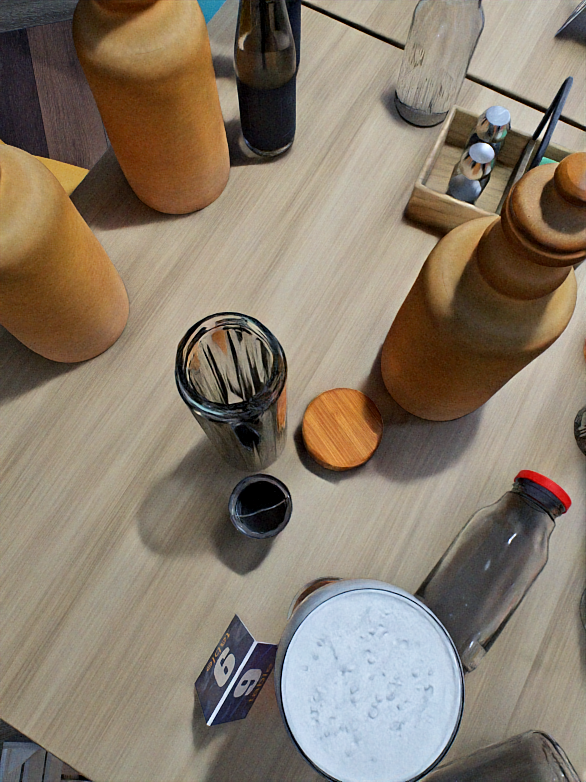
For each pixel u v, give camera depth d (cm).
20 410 50.5
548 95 61.4
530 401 51.5
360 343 52.8
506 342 34.2
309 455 49.7
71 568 46.7
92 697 44.0
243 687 40.5
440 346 37.2
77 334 46.8
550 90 61.6
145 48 39.6
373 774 22.8
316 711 23.4
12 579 46.4
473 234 35.1
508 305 33.1
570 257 27.8
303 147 59.0
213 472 49.2
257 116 52.5
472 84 61.7
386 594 24.5
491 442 50.3
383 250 55.7
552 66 62.6
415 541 47.8
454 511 48.5
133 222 56.1
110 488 48.6
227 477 49.1
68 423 50.2
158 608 45.9
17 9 160.5
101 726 43.5
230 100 60.6
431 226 56.1
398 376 46.3
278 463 49.5
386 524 48.1
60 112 150.6
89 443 49.7
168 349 52.4
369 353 52.5
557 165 26.3
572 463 49.9
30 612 45.7
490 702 44.4
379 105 60.7
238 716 42.1
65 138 148.3
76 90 152.8
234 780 42.6
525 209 27.6
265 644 40.9
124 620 45.7
